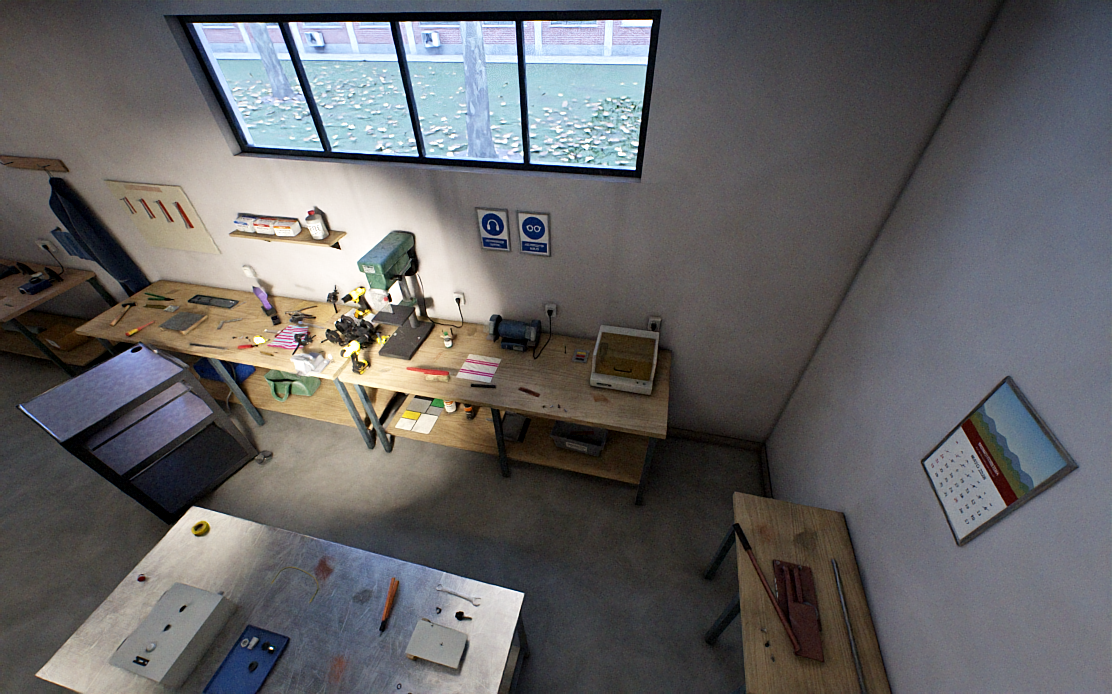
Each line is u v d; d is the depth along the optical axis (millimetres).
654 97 1963
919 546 1514
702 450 3393
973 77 1613
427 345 3020
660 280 2584
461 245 2765
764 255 2329
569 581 2691
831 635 1667
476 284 2950
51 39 2497
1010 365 1262
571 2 1807
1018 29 1431
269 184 2810
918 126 1803
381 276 2556
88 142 2943
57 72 2635
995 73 1504
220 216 3105
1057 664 1011
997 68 1498
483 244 2712
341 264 3131
